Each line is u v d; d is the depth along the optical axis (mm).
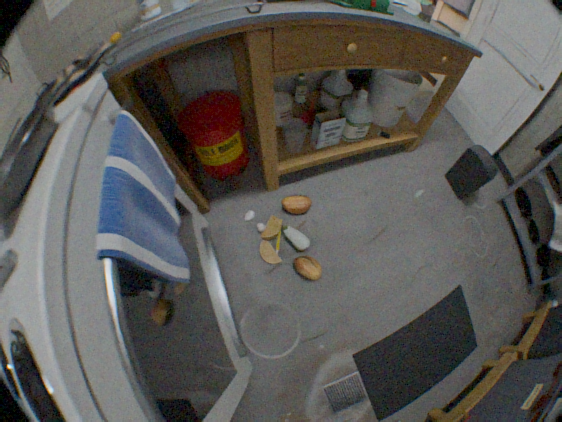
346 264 1014
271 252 1000
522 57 503
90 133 226
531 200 1031
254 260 1011
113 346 166
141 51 277
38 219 110
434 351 812
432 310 908
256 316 906
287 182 1183
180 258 367
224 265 994
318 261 1018
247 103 1112
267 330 882
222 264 996
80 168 199
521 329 766
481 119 1251
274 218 1065
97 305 173
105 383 113
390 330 881
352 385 769
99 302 179
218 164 1013
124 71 293
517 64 593
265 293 951
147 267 246
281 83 1149
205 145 870
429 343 834
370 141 1099
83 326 131
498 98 965
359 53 518
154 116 978
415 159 1296
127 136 268
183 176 768
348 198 1156
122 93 357
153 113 898
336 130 970
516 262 997
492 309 876
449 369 750
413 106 1551
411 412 665
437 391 703
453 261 1018
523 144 978
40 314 73
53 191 134
